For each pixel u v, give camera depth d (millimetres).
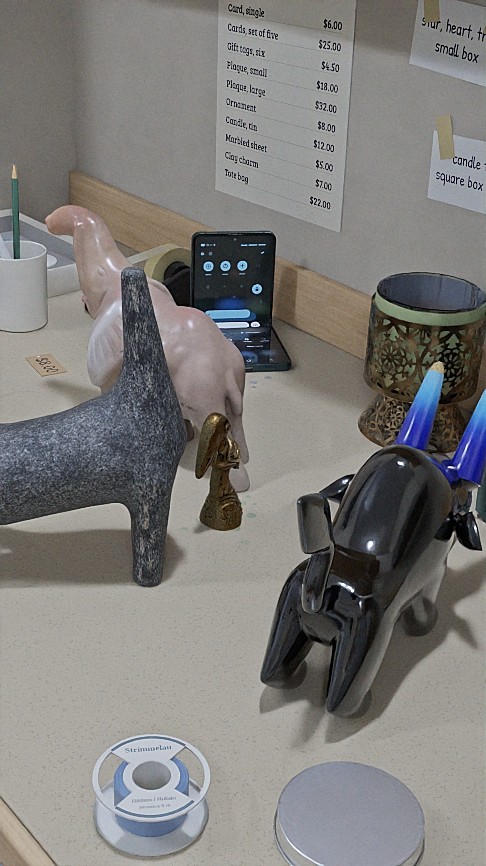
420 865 620
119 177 1515
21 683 738
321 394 1142
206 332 946
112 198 1517
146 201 1470
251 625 803
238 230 1348
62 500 795
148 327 766
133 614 808
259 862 617
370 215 1173
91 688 736
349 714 701
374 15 1096
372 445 1050
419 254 1134
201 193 1385
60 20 1490
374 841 616
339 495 798
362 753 695
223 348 954
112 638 783
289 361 1187
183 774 638
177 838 628
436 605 833
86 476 785
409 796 647
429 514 733
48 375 1154
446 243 1103
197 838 630
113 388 793
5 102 1485
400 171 1124
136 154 1470
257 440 1049
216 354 946
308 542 640
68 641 778
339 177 1191
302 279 1261
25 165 1540
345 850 610
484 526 933
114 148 1506
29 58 1482
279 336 1270
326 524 649
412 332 986
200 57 1317
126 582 842
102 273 973
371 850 611
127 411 783
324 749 696
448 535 755
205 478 983
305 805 637
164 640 783
